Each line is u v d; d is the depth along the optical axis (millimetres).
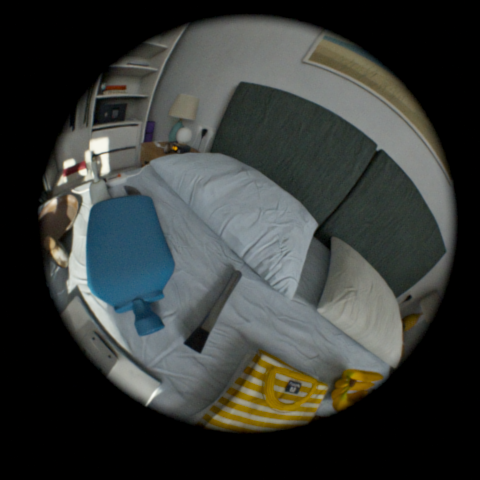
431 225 262
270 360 161
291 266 291
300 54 330
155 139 1247
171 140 821
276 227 331
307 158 557
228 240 325
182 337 170
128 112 921
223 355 172
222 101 701
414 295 400
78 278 117
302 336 247
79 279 118
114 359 65
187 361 139
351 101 364
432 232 261
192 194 350
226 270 318
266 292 314
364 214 499
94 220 177
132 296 150
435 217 261
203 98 751
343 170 491
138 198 284
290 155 592
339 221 585
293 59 369
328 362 195
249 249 299
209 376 130
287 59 383
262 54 415
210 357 161
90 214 181
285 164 623
